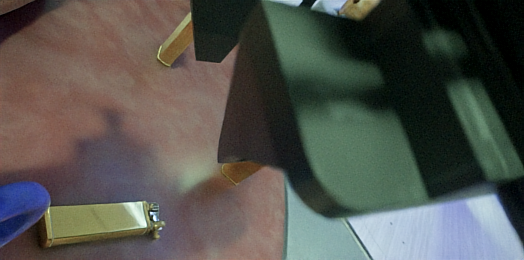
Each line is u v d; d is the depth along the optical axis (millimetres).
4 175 207
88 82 280
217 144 362
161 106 327
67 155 241
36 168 222
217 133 370
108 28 322
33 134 230
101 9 326
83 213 217
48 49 266
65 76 267
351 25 51
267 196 385
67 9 297
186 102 356
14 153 217
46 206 135
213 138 361
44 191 130
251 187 371
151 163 289
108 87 292
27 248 199
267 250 346
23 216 141
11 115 225
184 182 306
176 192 295
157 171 290
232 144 78
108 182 254
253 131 53
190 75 380
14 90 234
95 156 256
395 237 1973
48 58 263
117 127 281
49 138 237
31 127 231
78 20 300
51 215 203
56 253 209
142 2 376
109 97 288
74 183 236
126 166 271
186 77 374
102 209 226
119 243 240
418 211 2483
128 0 360
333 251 1445
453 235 2870
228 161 112
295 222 1338
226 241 311
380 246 1780
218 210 321
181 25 335
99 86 286
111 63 306
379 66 50
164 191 286
